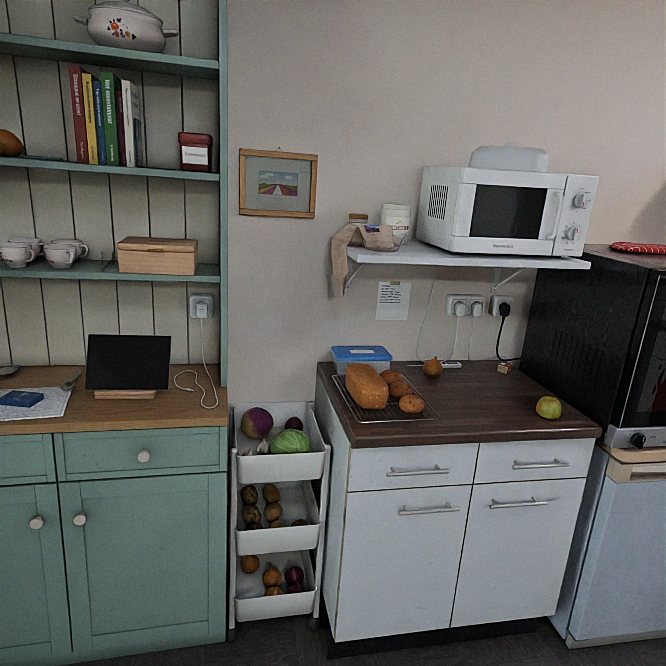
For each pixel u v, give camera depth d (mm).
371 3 1663
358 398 1598
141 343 1631
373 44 1701
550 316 1911
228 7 1586
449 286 2025
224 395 1651
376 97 1753
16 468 1441
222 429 1529
